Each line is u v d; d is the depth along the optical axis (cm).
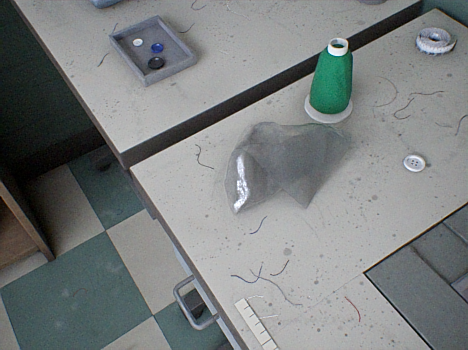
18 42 128.2
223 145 66.8
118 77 75.7
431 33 75.9
